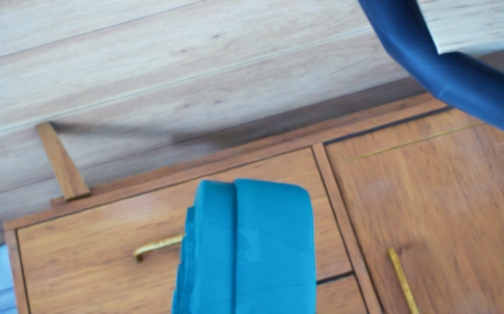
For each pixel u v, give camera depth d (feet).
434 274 5.041
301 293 0.281
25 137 5.897
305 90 6.257
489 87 1.321
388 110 5.701
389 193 5.275
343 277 5.134
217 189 0.310
